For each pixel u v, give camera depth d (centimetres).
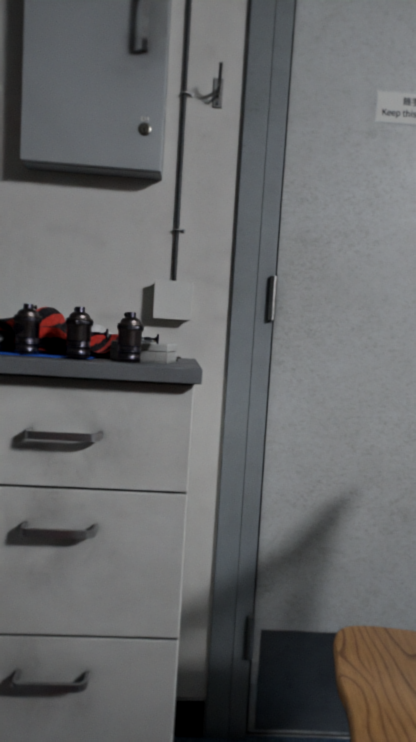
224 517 133.5
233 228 130.7
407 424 135.5
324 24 129.0
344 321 133.3
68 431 90.3
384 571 137.4
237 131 129.5
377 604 137.8
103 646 92.7
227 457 132.7
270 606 136.5
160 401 90.7
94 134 121.2
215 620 134.9
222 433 133.5
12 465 90.2
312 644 137.5
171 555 92.3
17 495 90.5
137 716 93.6
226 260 131.1
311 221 131.5
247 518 133.8
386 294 133.4
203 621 136.0
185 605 135.5
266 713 137.9
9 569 91.2
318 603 137.1
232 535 133.8
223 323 131.9
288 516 135.4
